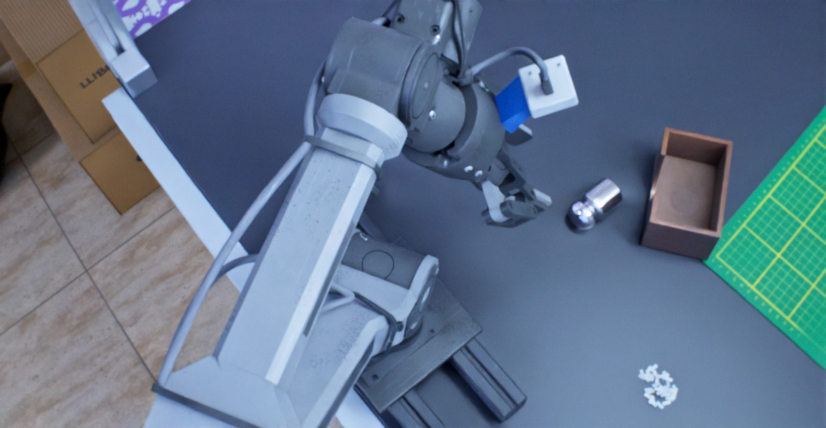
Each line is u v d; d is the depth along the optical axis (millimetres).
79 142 1634
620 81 986
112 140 1644
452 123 622
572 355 855
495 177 680
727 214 908
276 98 1001
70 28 1403
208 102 1005
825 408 812
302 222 497
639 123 961
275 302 481
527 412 833
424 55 520
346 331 644
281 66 1020
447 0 573
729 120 957
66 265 1799
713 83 979
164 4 1047
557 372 848
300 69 1017
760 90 972
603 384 840
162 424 465
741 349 845
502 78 996
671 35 1010
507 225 711
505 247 908
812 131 943
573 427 824
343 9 1051
